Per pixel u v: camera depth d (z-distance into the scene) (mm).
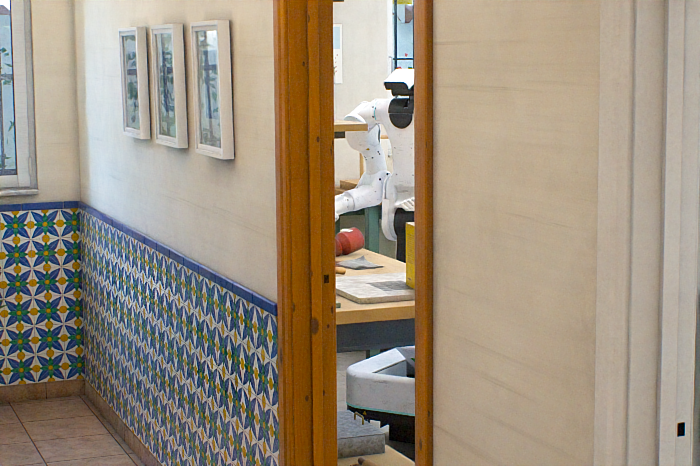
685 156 2267
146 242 5413
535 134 2530
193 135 4736
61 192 6722
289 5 3753
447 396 2947
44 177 6684
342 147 7962
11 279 6676
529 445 2618
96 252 6411
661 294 2273
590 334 2390
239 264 4315
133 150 5609
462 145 2812
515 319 2642
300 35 3775
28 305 6721
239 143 4243
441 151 2906
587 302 2393
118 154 5880
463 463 2891
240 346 4327
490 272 2728
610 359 2303
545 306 2531
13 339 6714
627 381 2287
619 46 2230
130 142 5652
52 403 6715
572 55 2393
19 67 6590
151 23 5208
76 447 5966
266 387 4102
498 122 2661
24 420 6408
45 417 6458
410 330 4446
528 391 2610
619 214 2260
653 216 2258
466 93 2782
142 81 5267
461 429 2891
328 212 3866
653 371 2294
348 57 7909
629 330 2274
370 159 5725
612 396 2308
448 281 2910
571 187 2422
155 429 5489
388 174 5726
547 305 2524
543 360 2549
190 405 4950
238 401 4383
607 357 2308
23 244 6678
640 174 2239
